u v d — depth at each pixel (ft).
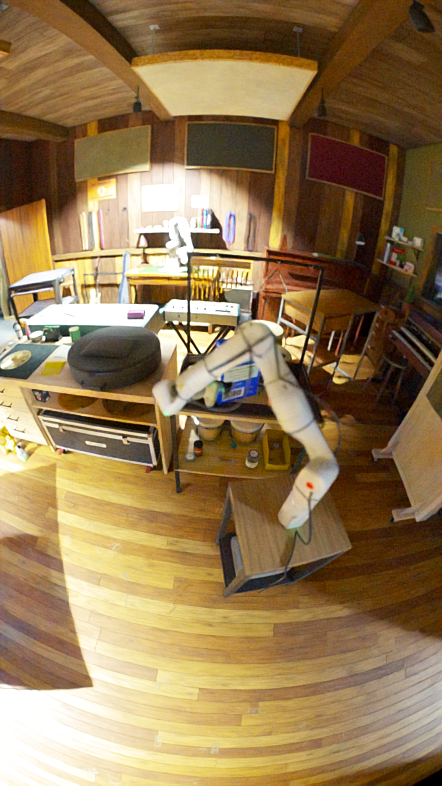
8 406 4.921
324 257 9.512
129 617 3.200
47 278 7.773
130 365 4.210
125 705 1.716
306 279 10.271
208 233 10.777
